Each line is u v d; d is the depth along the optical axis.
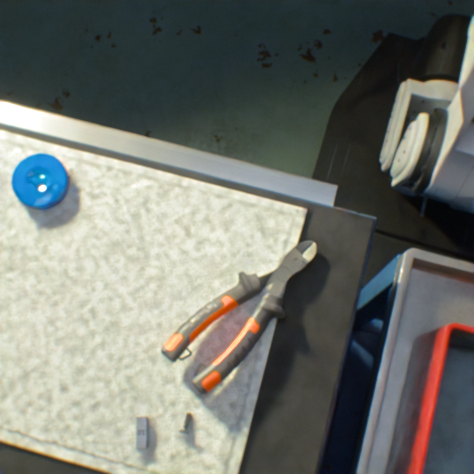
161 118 1.798
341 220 0.751
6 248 0.744
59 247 0.743
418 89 1.446
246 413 0.701
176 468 0.690
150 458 0.692
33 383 0.711
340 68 1.825
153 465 0.691
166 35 1.853
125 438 0.697
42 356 0.717
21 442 0.698
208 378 0.681
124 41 1.850
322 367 0.715
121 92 1.816
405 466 0.770
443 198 1.107
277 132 1.786
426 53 1.485
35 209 0.749
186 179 0.759
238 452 0.693
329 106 1.801
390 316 0.876
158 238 0.744
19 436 0.699
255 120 1.794
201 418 0.701
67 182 0.746
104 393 0.707
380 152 1.591
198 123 1.794
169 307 0.727
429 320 0.906
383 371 0.856
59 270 0.738
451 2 1.866
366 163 1.586
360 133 1.602
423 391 0.778
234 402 0.704
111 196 0.756
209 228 0.746
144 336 0.720
